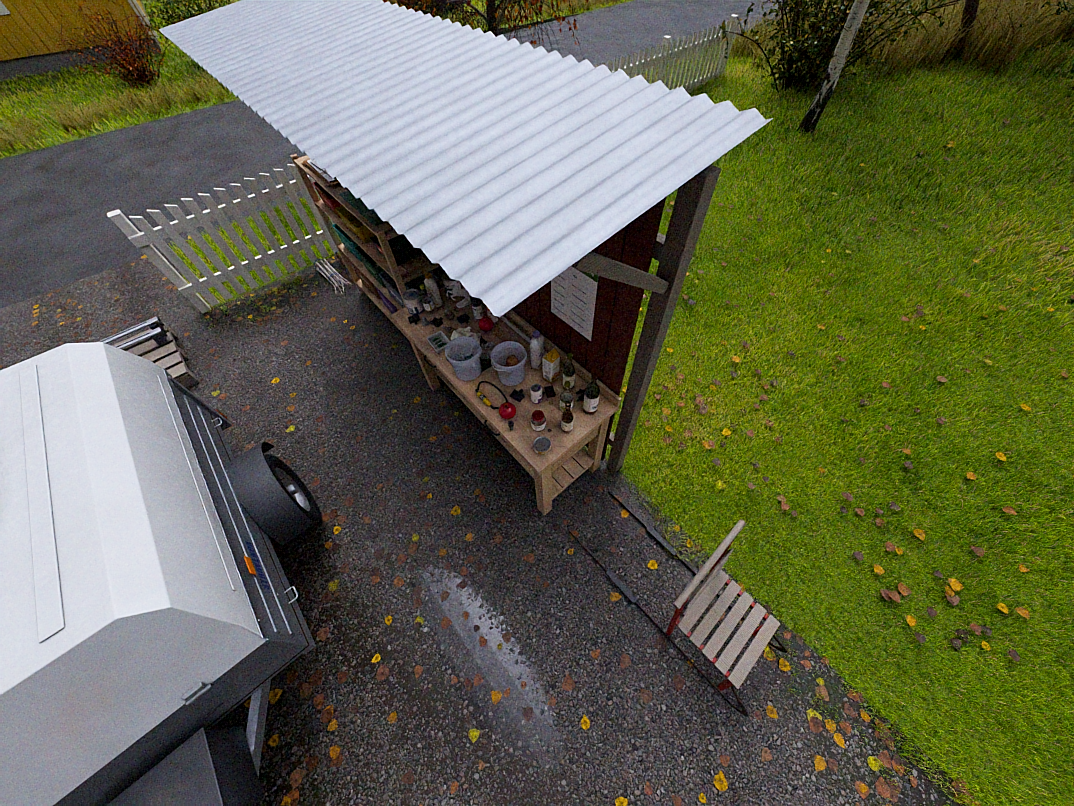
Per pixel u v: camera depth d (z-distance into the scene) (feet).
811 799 5.771
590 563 7.779
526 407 6.894
